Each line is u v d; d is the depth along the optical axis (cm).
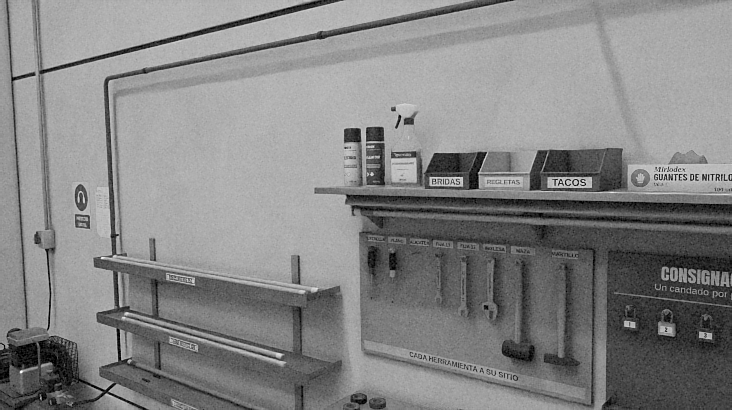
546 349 175.1
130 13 304.3
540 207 154.5
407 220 205.2
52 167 371.8
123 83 313.2
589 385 167.8
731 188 128.5
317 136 228.9
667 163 152.9
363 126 214.4
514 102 177.7
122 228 324.2
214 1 261.7
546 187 150.0
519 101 176.7
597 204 145.9
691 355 150.9
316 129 228.9
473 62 185.2
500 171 172.5
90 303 353.2
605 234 163.9
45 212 374.6
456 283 192.7
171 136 289.4
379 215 190.9
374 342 216.0
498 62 180.0
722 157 145.2
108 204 331.5
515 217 161.5
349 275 223.6
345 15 216.0
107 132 315.8
